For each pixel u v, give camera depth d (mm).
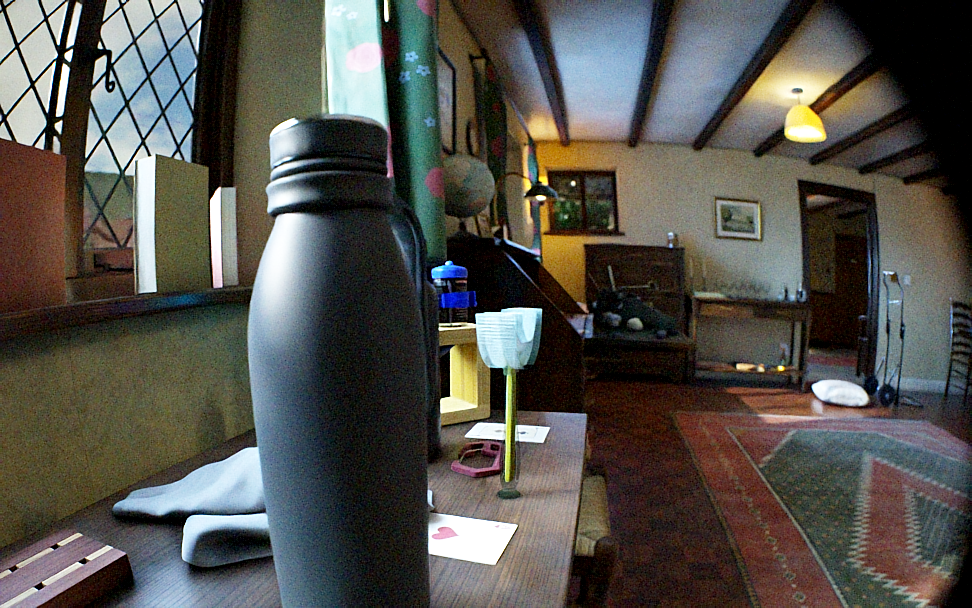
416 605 220
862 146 2690
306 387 183
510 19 2032
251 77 1030
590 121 3698
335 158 178
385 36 886
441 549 337
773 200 3782
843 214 5667
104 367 551
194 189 693
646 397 3763
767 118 2809
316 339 180
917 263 3187
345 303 180
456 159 1395
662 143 4063
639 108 3068
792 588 1204
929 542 1152
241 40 1016
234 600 277
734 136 3448
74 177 686
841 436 2467
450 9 1860
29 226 500
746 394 3707
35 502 451
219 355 762
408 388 198
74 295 729
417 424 206
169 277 656
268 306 185
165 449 657
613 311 1555
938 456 1861
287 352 183
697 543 1602
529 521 372
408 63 874
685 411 3314
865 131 2305
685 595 1315
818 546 1390
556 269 4708
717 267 4153
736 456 2372
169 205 638
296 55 981
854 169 3318
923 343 3317
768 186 3768
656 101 2994
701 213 4094
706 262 4183
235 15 979
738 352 4241
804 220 3689
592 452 2636
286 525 202
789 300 3937
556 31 2122
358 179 181
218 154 1050
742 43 1798
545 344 1352
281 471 196
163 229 631
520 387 1400
